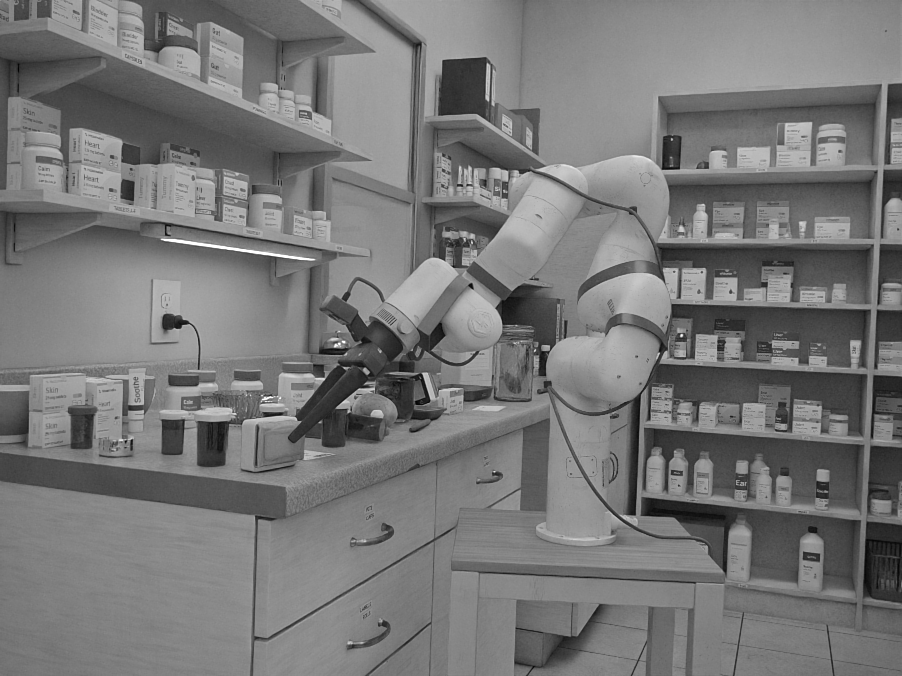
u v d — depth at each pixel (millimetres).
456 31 3234
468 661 1225
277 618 1092
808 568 3317
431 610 1588
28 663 1205
